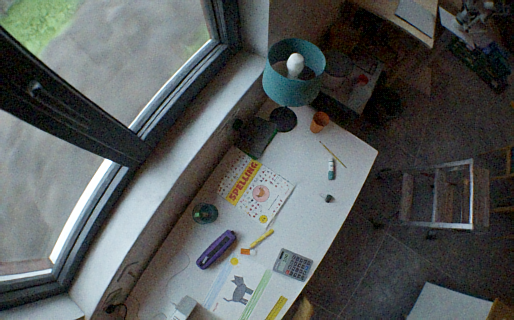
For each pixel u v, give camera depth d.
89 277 0.511
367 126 1.708
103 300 0.561
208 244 0.775
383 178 1.543
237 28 0.588
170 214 0.756
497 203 1.481
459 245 1.398
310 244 0.772
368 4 1.091
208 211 0.806
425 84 1.840
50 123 0.269
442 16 1.161
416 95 1.811
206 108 0.661
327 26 1.214
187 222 0.797
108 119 0.378
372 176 1.589
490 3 0.638
